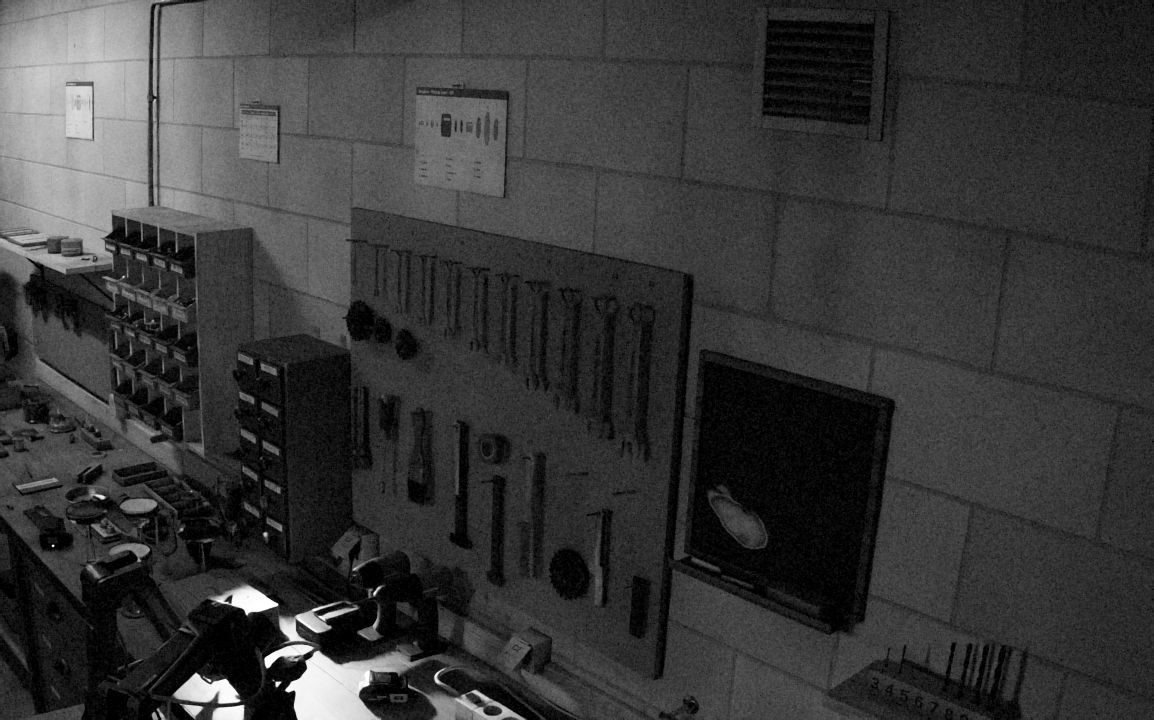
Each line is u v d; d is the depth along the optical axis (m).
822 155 1.705
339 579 2.882
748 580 1.917
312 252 2.807
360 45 2.532
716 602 2.006
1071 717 1.522
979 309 1.553
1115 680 1.464
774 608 1.811
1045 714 1.554
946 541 1.647
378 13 2.465
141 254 3.123
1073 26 1.372
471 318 2.337
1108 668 1.471
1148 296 1.363
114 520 3.151
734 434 1.900
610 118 2.012
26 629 3.310
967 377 1.584
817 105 1.868
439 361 2.438
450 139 2.338
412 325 2.490
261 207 2.965
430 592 2.396
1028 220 1.475
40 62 4.172
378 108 2.515
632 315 1.966
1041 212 1.459
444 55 2.320
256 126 2.918
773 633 1.920
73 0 3.837
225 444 3.106
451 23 2.288
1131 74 1.325
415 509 2.593
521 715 2.304
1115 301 1.400
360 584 2.418
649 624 2.096
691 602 2.051
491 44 2.209
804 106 1.719
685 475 2.015
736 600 1.971
